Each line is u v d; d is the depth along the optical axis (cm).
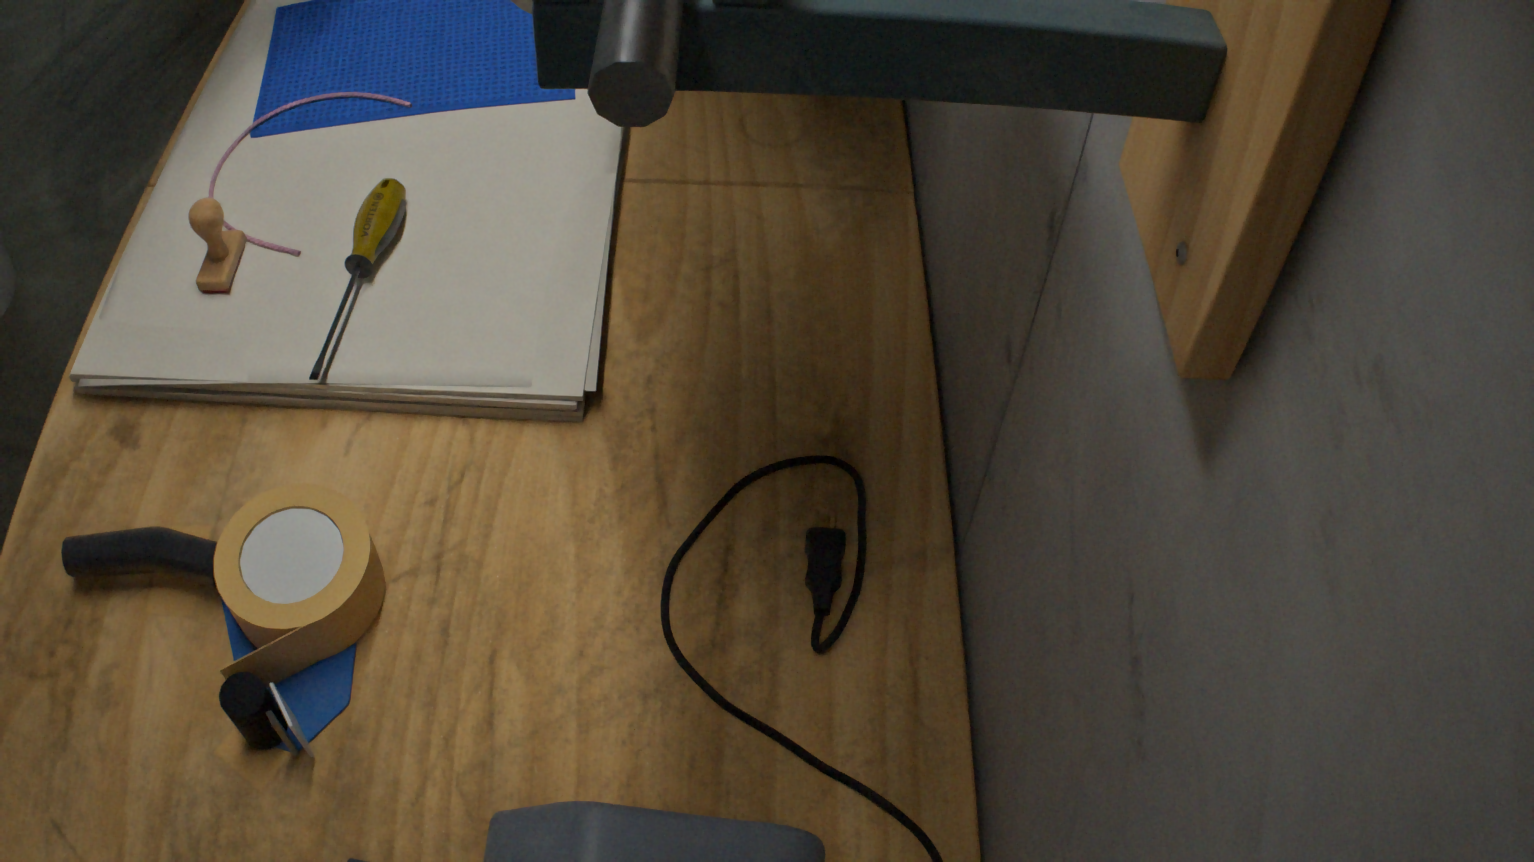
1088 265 57.7
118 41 270.1
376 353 92.4
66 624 79.0
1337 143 32.0
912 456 92.3
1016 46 35.2
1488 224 24.1
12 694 74.8
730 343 98.5
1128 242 51.7
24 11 283.9
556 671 80.0
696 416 93.8
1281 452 36.0
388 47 117.2
